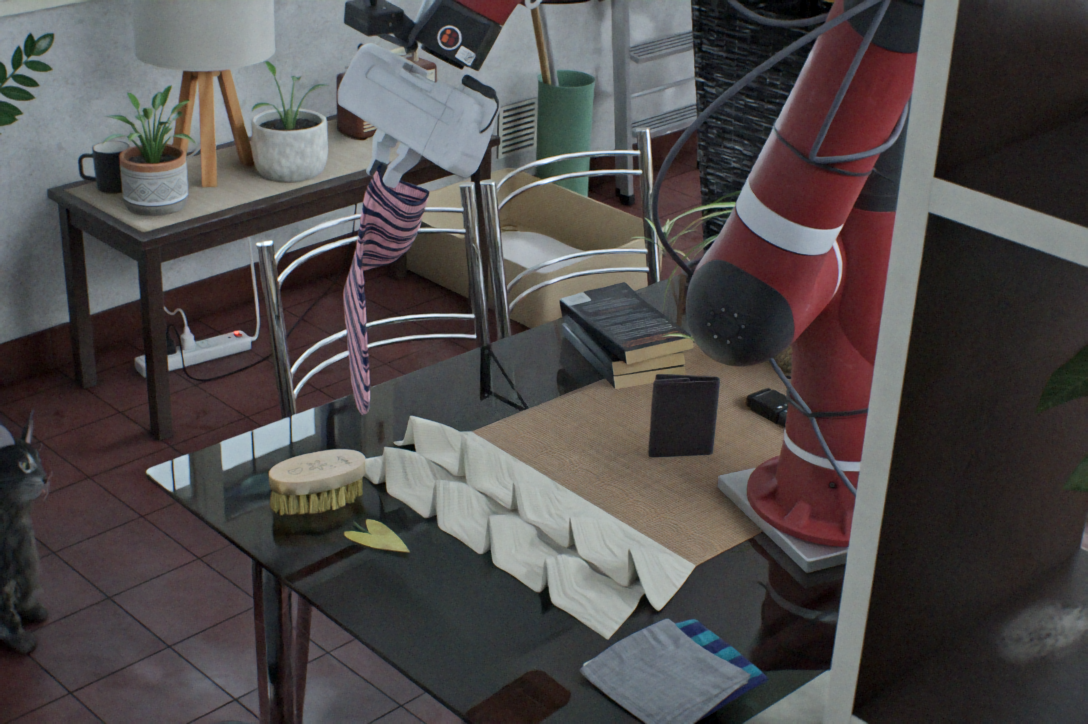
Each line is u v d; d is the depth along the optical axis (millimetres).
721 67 3530
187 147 3767
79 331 3757
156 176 3455
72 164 3768
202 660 2943
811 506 1961
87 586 3130
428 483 2063
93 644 2972
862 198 1815
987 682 1390
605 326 2333
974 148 1165
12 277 3759
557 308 4170
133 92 3815
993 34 1130
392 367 3971
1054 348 1379
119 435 3639
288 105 4147
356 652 2981
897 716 1347
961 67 1115
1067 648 1436
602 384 2315
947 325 1229
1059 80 1221
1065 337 1387
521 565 1910
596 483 2079
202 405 3773
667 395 2102
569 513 2011
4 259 3728
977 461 1348
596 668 1729
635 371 2308
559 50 4768
